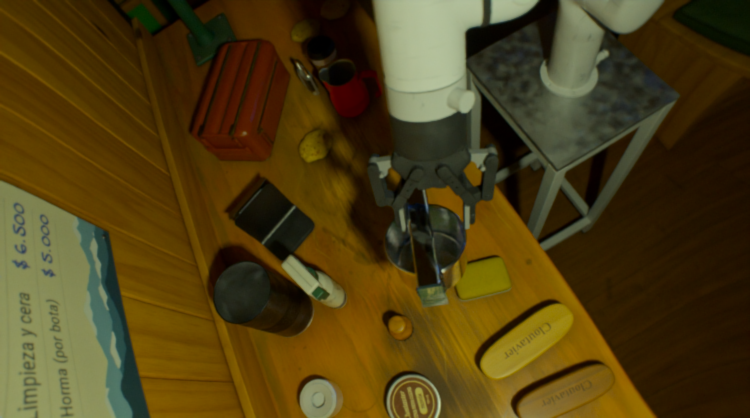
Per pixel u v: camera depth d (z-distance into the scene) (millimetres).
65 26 793
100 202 634
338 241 870
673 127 1508
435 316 766
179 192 913
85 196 603
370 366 764
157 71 1166
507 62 950
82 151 651
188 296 744
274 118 1000
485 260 753
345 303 810
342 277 840
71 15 842
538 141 863
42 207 491
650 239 1504
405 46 337
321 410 719
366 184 901
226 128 905
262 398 756
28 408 351
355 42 1055
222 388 688
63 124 631
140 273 642
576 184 1656
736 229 1438
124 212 687
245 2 1229
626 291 1467
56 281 456
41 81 629
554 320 669
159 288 671
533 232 1177
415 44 334
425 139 391
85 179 623
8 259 406
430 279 443
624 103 841
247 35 1171
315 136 957
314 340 809
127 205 707
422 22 321
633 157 1034
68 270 485
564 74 840
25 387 357
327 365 785
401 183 476
